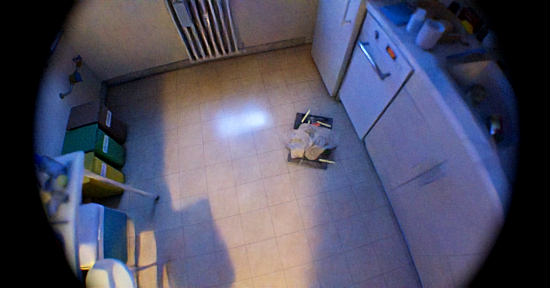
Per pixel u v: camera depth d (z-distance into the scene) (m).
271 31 1.955
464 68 0.854
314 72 1.990
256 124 1.743
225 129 1.726
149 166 1.590
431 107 0.846
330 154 1.611
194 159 1.611
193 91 1.913
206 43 1.734
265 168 1.569
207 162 1.599
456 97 0.742
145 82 1.982
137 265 1.271
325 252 1.308
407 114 1.007
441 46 0.873
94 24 1.426
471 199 0.719
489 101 0.921
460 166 0.754
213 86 1.934
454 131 0.754
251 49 2.073
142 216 1.419
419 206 1.045
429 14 0.911
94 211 1.113
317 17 1.671
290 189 1.496
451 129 0.767
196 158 1.615
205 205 1.454
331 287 1.214
